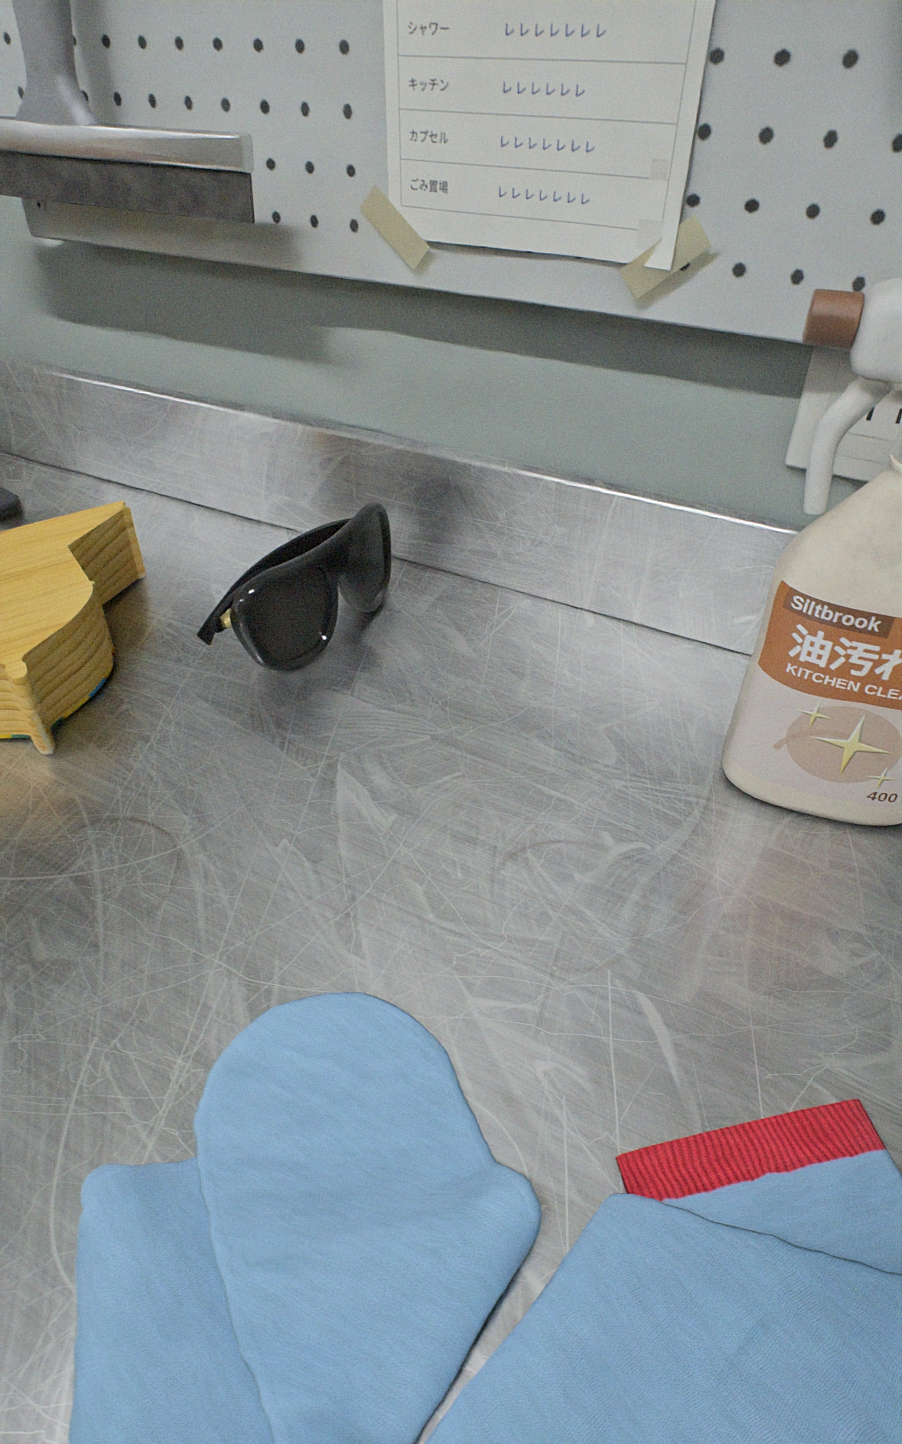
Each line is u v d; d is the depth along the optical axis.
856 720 0.347
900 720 0.342
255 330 0.541
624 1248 0.244
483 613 0.515
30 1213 0.258
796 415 0.416
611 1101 0.286
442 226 0.416
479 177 0.395
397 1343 0.221
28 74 0.430
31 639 0.407
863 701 0.341
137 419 0.602
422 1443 0.217
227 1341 0.227
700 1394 0.221
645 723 0.437
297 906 0.347
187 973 0.323
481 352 0.479
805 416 0.412
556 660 0.478
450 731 0.431
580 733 0.431
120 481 0.648
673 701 0.451
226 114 0.439
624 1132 0.278
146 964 0.326
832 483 0.430
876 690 0.337
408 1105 0.282
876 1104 0.285
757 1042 0.302
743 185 0.352
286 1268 0.229
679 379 0.437
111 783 0.401
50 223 0.533
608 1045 0.301
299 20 0.397
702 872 0.362
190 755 0.416
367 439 0.521
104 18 0.441
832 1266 0.244
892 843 0.375
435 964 0.327
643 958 0.329
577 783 0.403
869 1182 0.263
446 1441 0.211
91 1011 0.310
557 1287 0.236
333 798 0.395
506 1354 0.223
